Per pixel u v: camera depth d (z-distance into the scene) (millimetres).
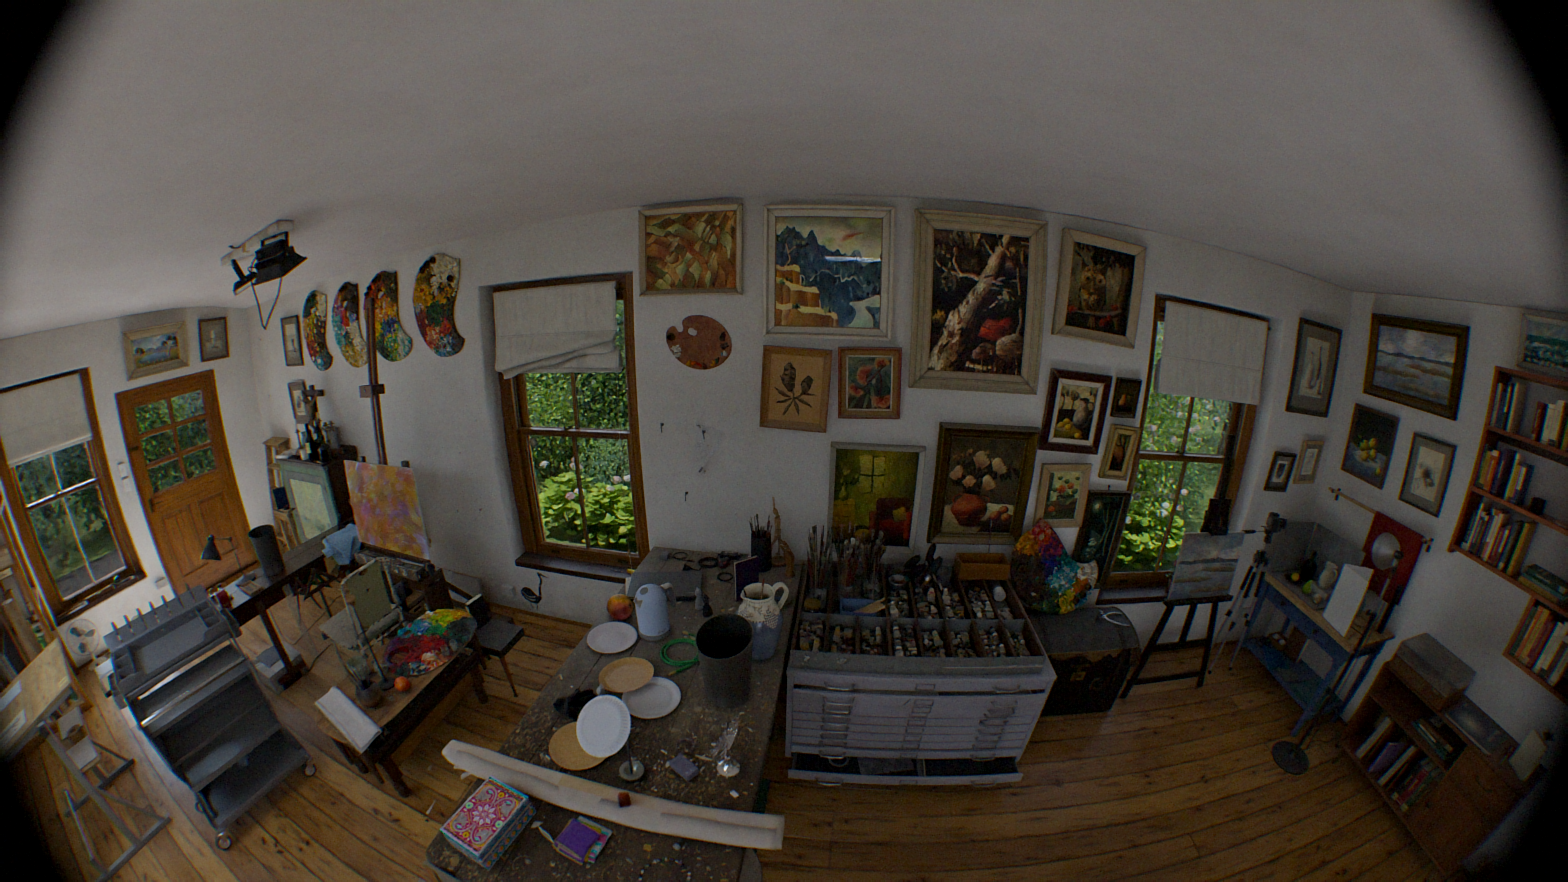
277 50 389
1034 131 1125
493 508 3044
